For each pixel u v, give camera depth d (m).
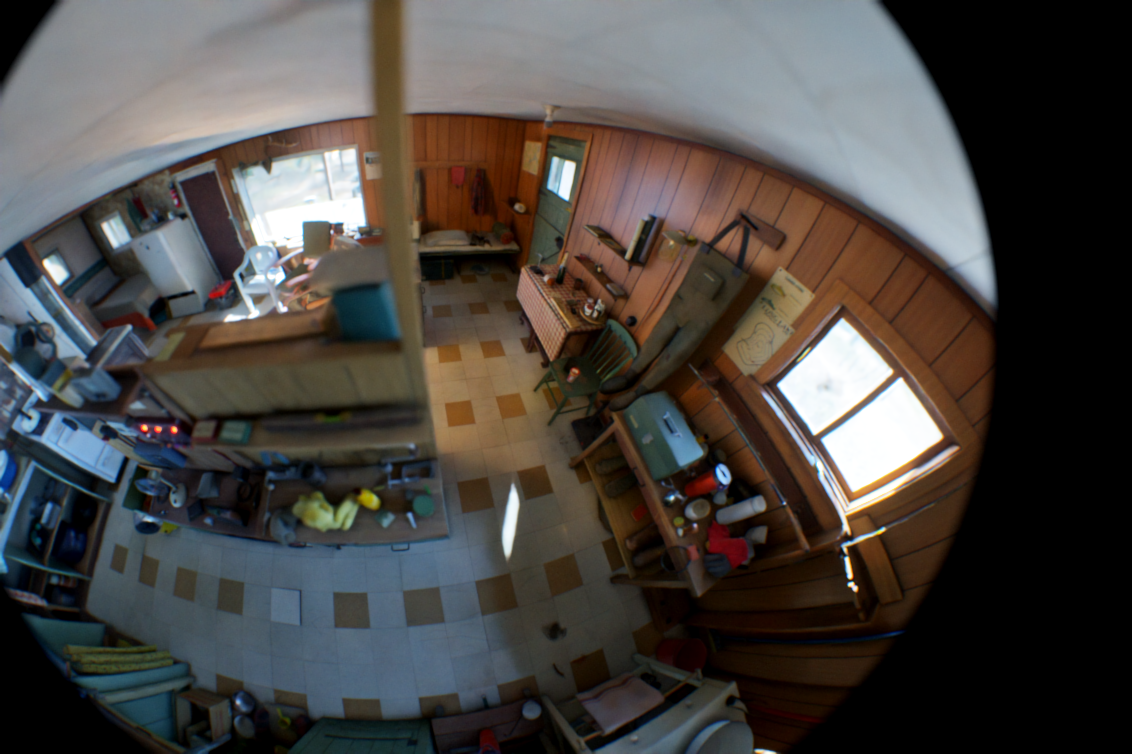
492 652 0.875
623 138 1.391
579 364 1.964
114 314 2.043
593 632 0.917
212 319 2.756
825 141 0.157
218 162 2.175
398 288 0.416
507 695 0.671
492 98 1.131
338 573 1.148
